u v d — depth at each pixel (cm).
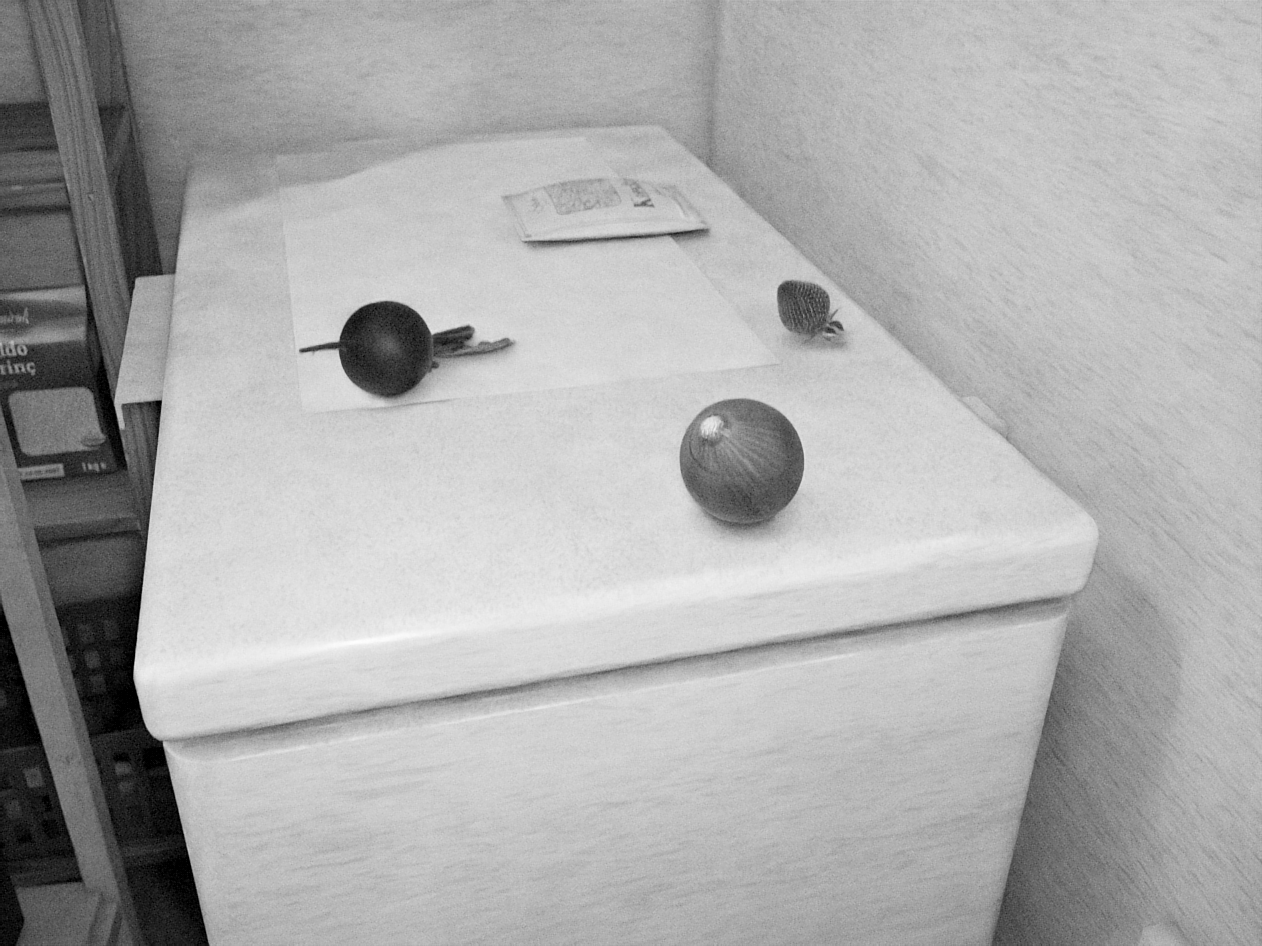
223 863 68.0
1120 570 85.2
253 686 62.7
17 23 129.8
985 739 79.7
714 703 71.8
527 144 140.0
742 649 72.8
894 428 83.1
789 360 92.1
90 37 128.9
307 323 96.4
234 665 62.1
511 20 142.9
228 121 140.0
